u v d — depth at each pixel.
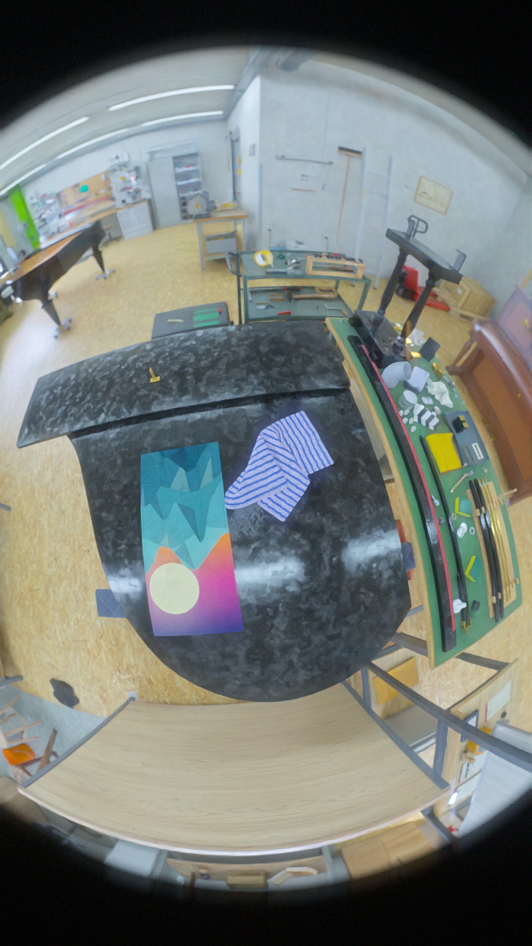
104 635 1.214
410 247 0.536
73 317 2.491
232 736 0.709
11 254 2.477
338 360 0.966
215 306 1.591
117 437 0.864
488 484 0.766
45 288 1.673
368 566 0.695
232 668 0.584
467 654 0.627
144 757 0.493
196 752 0.578
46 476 1.623
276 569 0.700
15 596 1.234
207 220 2.020
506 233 1.319
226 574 0.693
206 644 0.612
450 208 1.424
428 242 2.078
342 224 2.059
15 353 2.337
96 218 2.987
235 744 0.644
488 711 0.307
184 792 0.324
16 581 1.283
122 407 0.880
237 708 0.980
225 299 2.395
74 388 0.936
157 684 1.110
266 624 0.638
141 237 3.787
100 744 0.505
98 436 0.867
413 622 1.240
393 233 0.591
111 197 2.933
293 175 1.451
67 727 0.842
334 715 0.767
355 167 1.260
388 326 0.980
